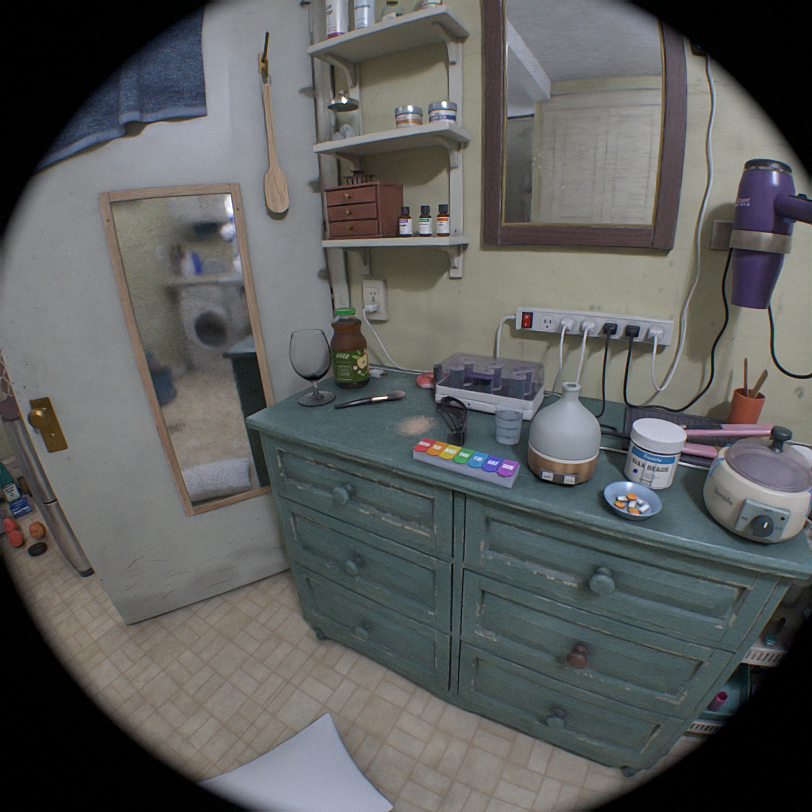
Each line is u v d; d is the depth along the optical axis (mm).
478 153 861
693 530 503
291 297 1151
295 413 893
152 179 873
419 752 895
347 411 895
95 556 1082
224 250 1012
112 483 1052
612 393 915
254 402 1193
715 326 759
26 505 1722
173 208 915
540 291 912
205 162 920
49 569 1404
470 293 997
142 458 1077
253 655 1149
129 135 810
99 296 897
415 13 678
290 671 1104
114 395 988
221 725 937
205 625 1241
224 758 851
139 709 939
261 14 842
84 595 1309
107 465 1031
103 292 899
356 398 964
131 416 1028
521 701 812
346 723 966
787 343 698
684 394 836
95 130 741
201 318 1039
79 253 842
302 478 887
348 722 969
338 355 974
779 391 734
